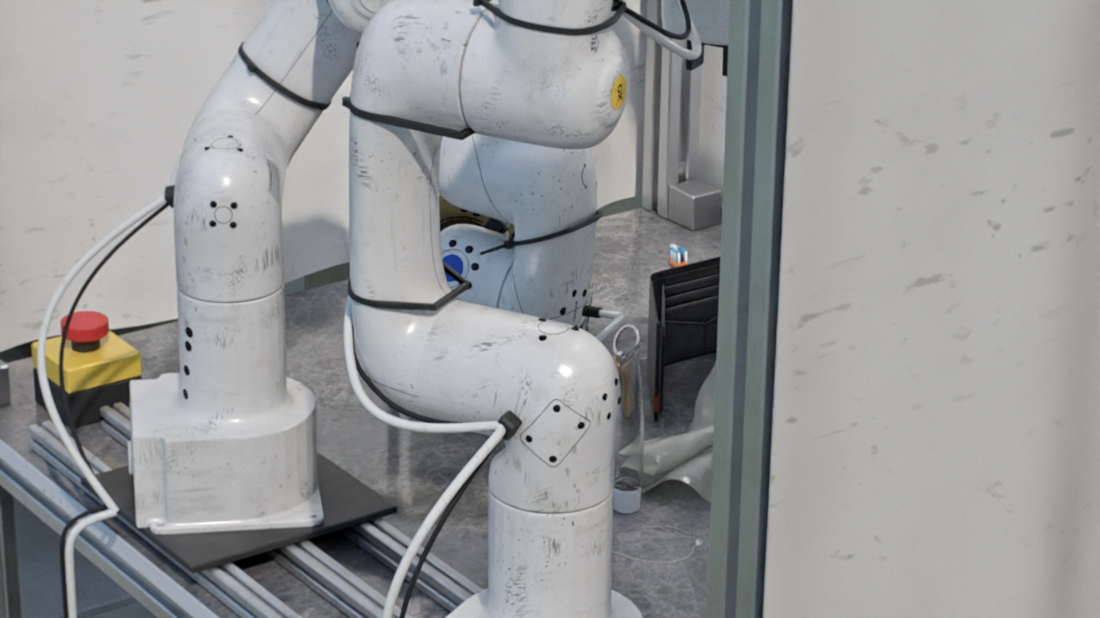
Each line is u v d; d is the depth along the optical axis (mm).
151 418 2161
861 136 1460
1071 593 1661
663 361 2398
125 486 2223
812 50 1420
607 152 2860
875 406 1529
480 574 2156
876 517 1557
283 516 2169
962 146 1489
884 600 1580
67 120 2486
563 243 2079
